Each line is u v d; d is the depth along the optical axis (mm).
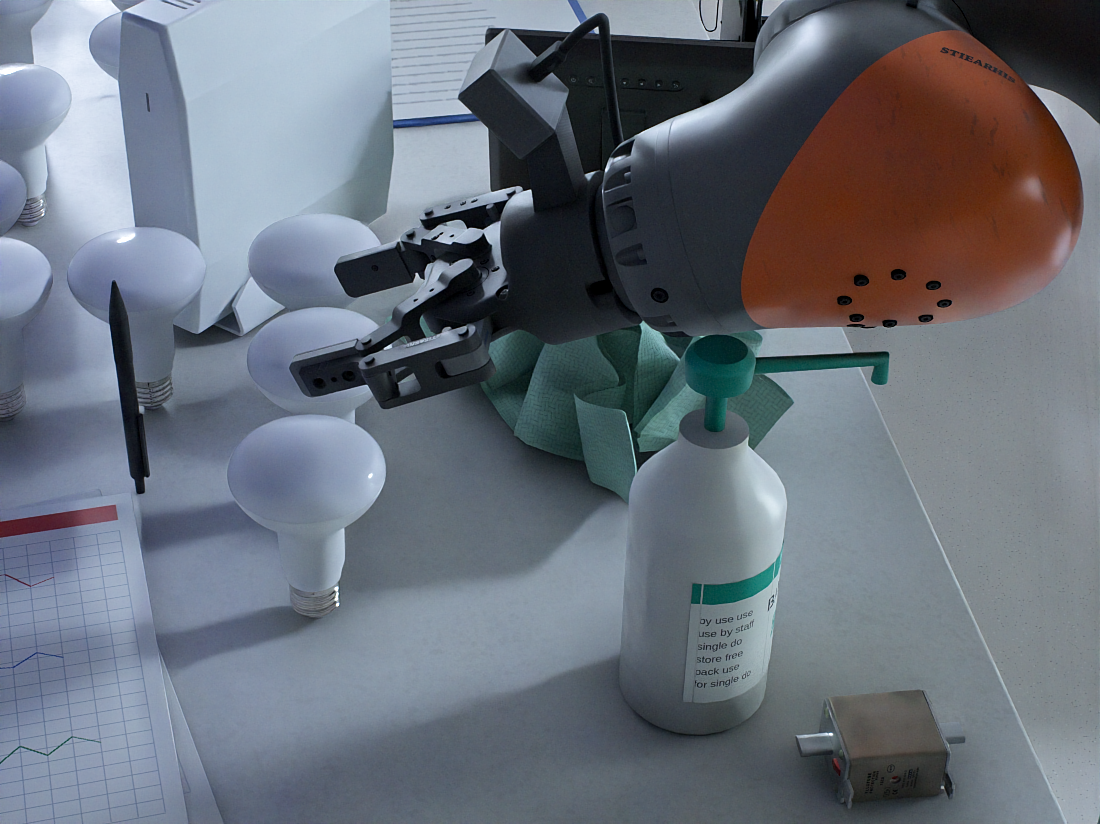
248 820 912
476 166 1424
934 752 916
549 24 1613
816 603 1043
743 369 862
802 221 834
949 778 916
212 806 910
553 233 898
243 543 1074
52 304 1265
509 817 917
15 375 1136
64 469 1125
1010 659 2548
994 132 807
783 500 910
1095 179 3598
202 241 1175
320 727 962
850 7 863
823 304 859
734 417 902
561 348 1115
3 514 1072
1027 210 810
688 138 870
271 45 1166
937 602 1046
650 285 877
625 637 958
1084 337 3169
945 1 876
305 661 1000
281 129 1200
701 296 873
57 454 1136
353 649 1007
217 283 1206
